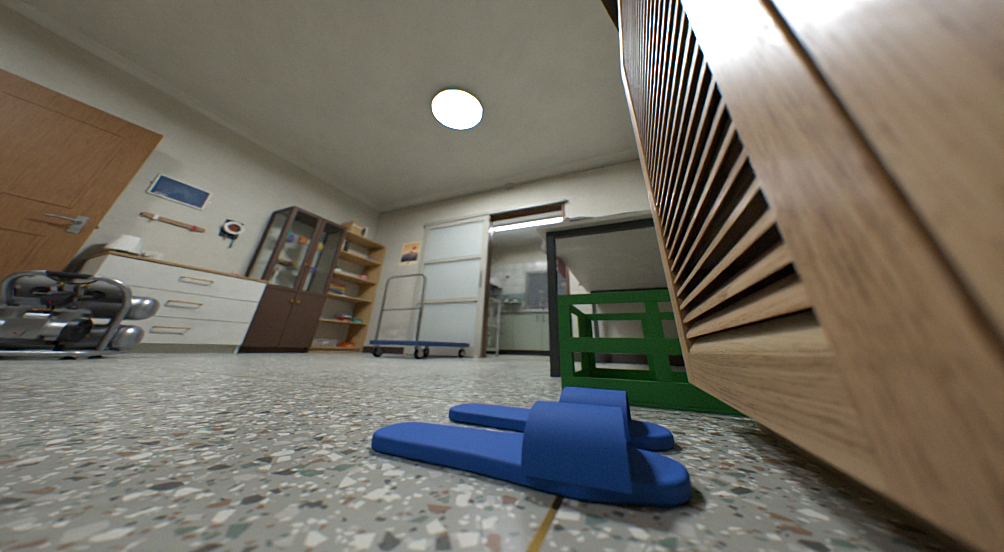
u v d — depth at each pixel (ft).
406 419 1.200
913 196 0.219
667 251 1.496
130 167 6.534
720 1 0.478
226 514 0.509
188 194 7.788
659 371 1.654
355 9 5.800
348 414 1.260
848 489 0.670
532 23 5.965
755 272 0.525
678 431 1.127
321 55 6.744
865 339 0.285
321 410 1.321
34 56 5.940
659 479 0.595
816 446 0.398
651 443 0.896
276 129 9.125
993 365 0.185
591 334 2.995
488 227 10.774
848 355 0.311
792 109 0.341
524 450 0.653
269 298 8.179
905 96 0.214
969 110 0.178
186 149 7.895
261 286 7.757
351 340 11.263
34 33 5.978
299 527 0.479
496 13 5.804
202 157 8.184
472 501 0.574
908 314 0.237
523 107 8.046
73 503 0.531
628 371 2.727
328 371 3.194
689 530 0.499
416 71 7.075
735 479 0.707
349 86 7.535
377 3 5.688
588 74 7.035
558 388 2.291
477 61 6.788
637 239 4.263
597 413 0.713
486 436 0.854
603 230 3.755
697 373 1.140
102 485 0.598
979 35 0.168
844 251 0.294
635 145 9.411
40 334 3.766
